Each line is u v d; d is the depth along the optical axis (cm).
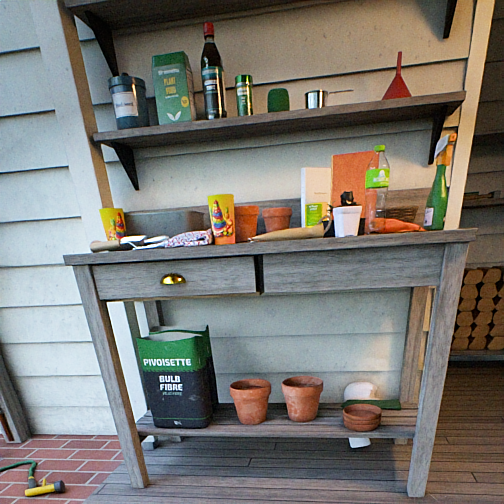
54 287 192.1
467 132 142.2
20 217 177.8
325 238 116.1
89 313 139.2
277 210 144.5
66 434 233.9
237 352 195.7
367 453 192.6
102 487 178.5
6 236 183.8
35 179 170.5
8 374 215.9
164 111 141.2
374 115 134.6
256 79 143.4
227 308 186.1
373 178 111.3
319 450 198.1
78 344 206.0
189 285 130.7
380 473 175.6
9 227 181.9
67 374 214.0
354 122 141.2
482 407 234.5
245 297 182.9
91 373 211.7
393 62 136.2
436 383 134.5
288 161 154.9
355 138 149.0
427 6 129.5
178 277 128.6
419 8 129.9
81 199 153.3
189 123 137.2
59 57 132.9
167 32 141.6
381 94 141.4
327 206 134.5
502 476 168.0
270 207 160.2
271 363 195.6
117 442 220.0
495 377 280.6
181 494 169.7
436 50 133.4
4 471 197.3
